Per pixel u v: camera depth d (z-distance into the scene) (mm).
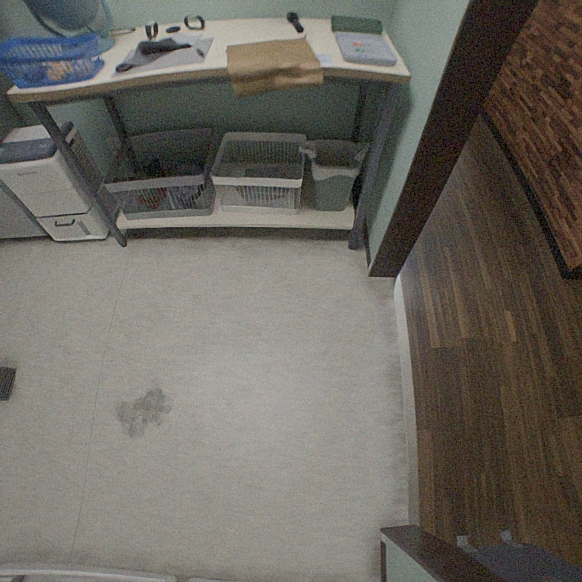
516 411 1126
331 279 1401
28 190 1104
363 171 1526
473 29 491
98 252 1455
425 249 1486
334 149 1266
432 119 701
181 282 1382
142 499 966
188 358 1227
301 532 941
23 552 859
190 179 1174
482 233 1549
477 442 1077
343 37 794
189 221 1369
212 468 1039
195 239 1489
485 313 1335
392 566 783
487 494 980
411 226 1089
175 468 1031
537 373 1199
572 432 1072
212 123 1349
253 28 849
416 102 781
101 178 1345
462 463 1042
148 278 1389
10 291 1344
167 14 884
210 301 1343
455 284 1401
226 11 890
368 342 1272
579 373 1192
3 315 1280
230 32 833
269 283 1387
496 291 1389
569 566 727
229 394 1168
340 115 1310
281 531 941
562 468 1008
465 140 744
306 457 1068
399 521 953
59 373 1167
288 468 1049
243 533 933
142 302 1334
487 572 522
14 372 1152
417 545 714
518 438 1074
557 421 1096
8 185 1067
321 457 1069
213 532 930
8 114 1115
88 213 1279
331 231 1520
